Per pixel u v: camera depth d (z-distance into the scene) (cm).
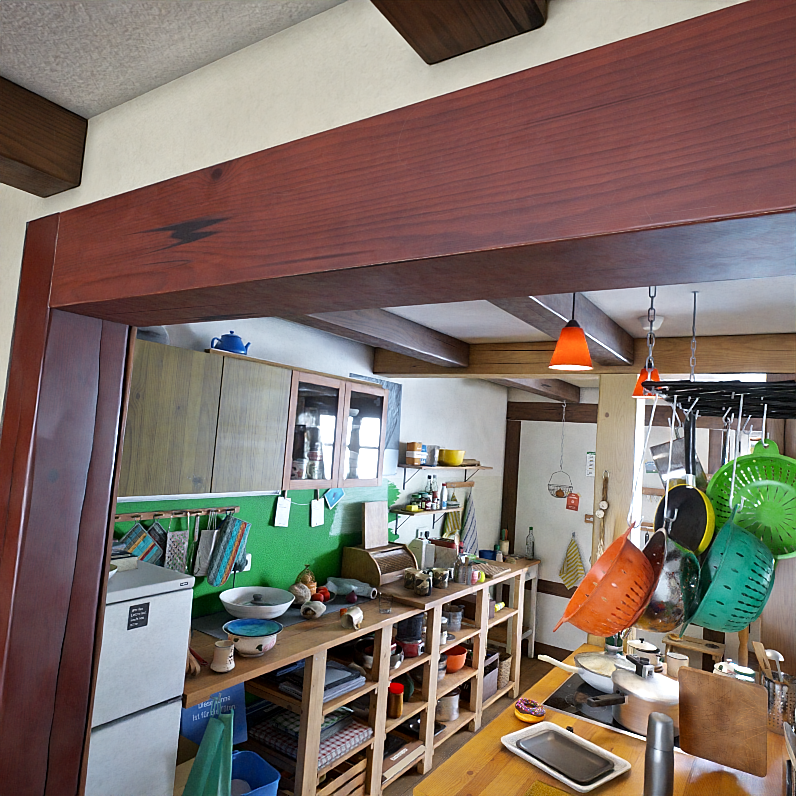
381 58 75.9
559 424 533.3
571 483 501.6
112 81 103.8
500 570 412.3
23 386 120.8
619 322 260.8
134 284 101.7
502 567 423.1
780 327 248.0
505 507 553.2
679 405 173.6
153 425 212.8
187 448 225.0
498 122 65.0
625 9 58.5
